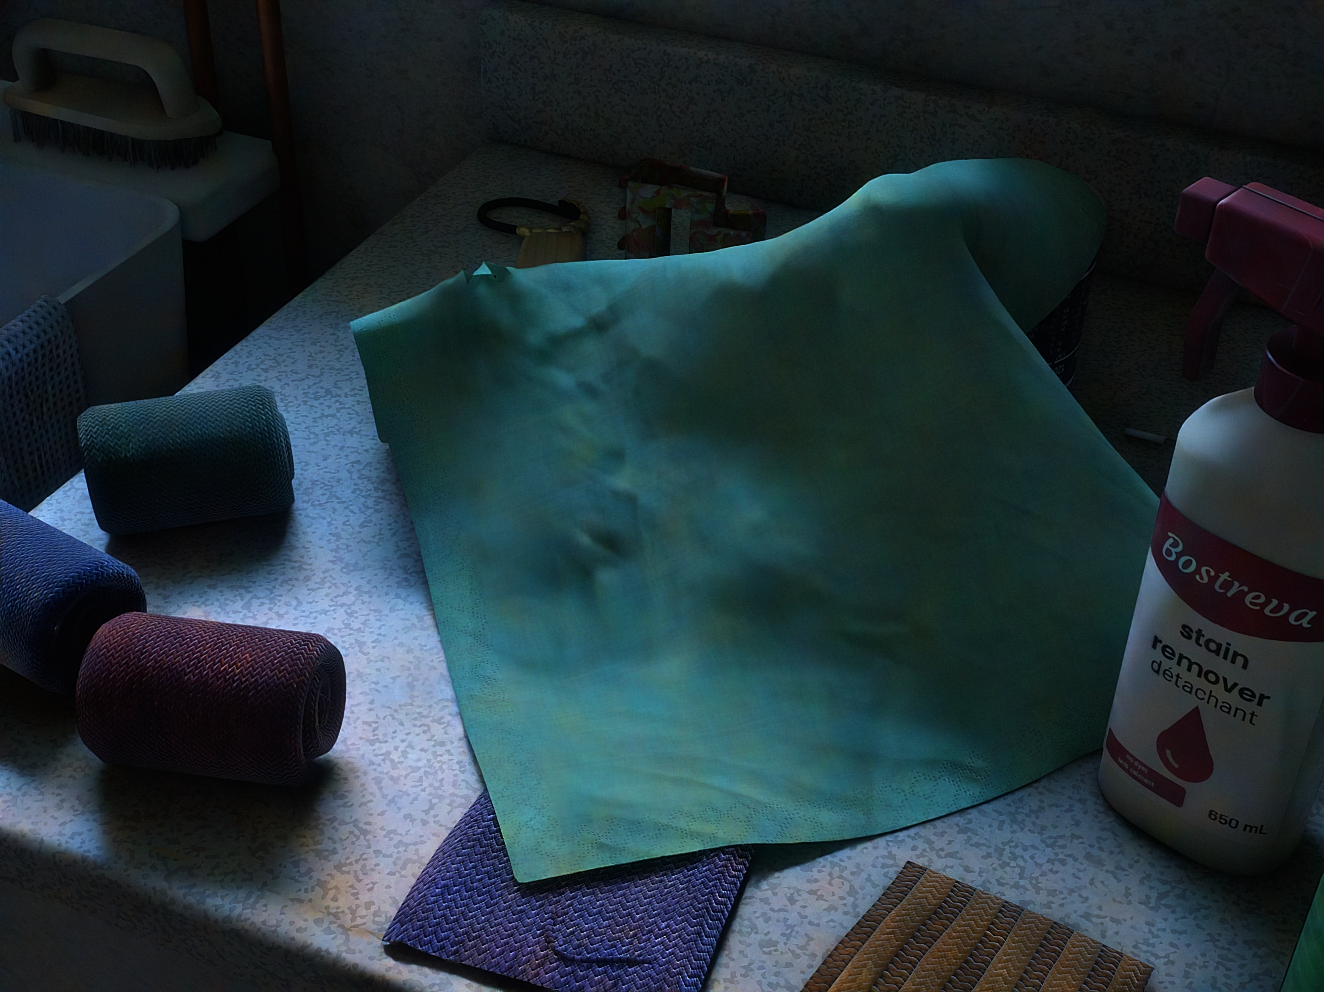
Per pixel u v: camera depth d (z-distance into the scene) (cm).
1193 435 59.6
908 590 71.9
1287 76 96.6
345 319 98.1
